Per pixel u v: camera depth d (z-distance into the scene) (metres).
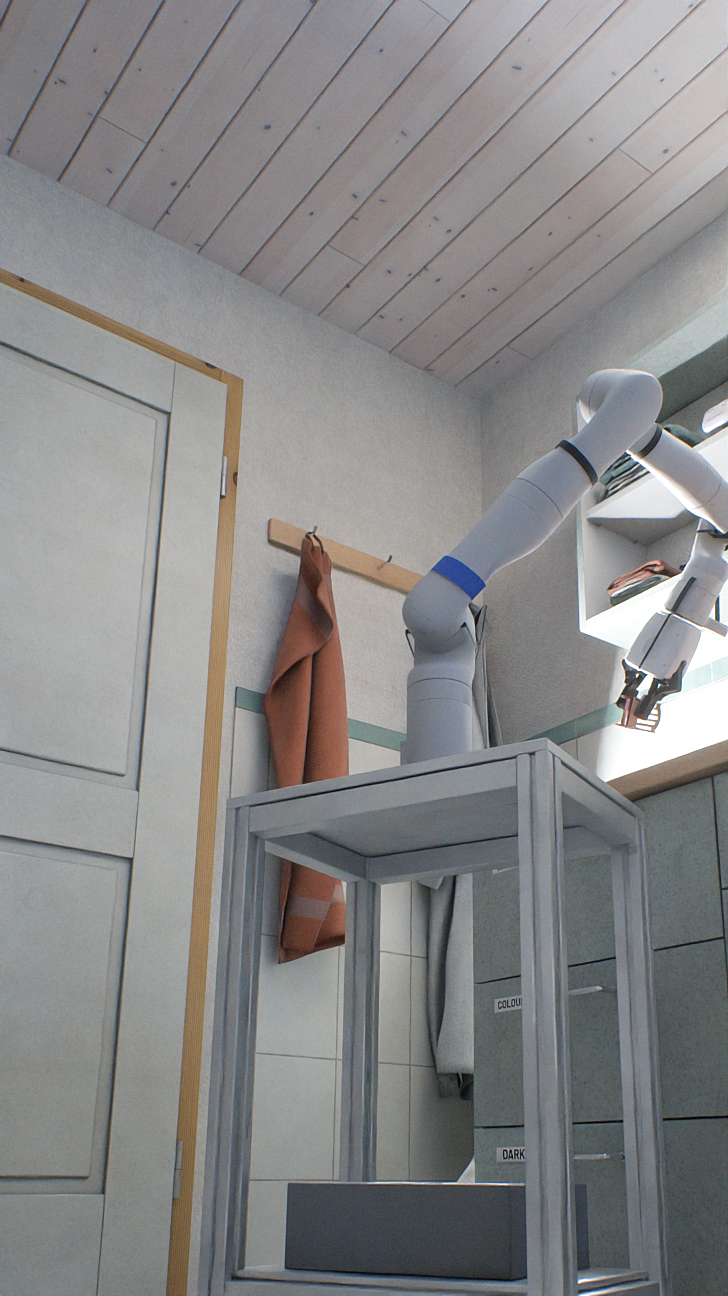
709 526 1.901
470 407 3.314
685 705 2.484
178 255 2.787
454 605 1.632
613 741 2.637
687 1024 1.690
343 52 2.315
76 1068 2.138
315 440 2.916
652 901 1.788
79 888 2.225
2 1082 2.051
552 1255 1.185
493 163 2.566
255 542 2.722
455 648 1.688
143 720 2.403
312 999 2.507
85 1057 2.153
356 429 3.014
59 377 2.480
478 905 2.119
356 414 3.027
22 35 2.284
